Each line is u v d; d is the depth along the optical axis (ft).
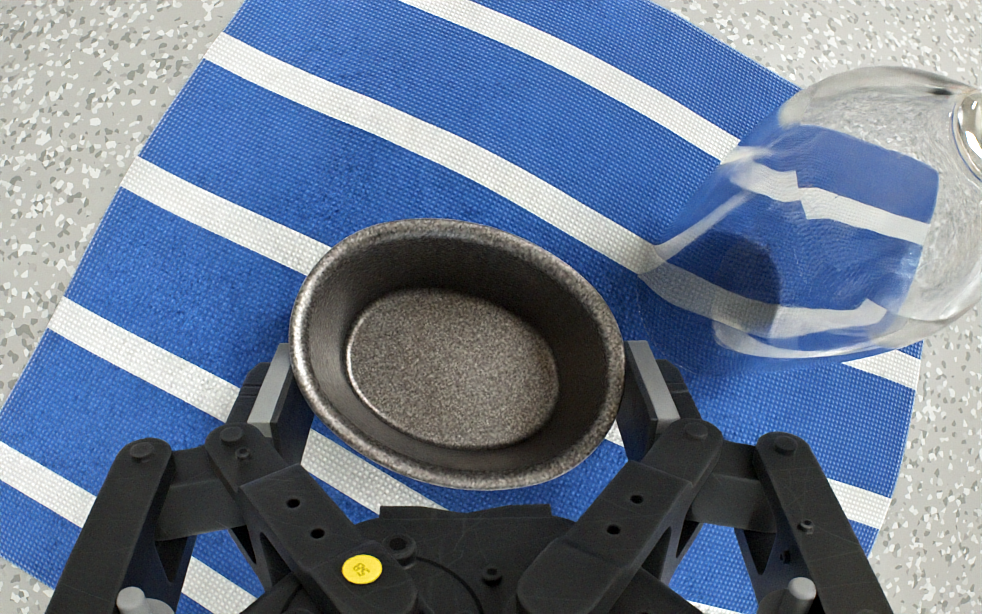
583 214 0.745
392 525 0.406
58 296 0.661
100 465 0.632
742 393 0.728
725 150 0.784
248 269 0.691
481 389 0.692
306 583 0.349
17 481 0.614
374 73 0.749
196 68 0.723
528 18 0.788
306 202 0.712
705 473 0.455
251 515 0.402
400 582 0.333
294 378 0.550
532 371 0.701
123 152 0.700
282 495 0.396
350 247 0.576
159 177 0.696
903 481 0.734
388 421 0.674
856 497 0.719
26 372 0.637
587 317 0.600
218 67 0.726
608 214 0.748
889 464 0.730
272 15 0.749
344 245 0.574
